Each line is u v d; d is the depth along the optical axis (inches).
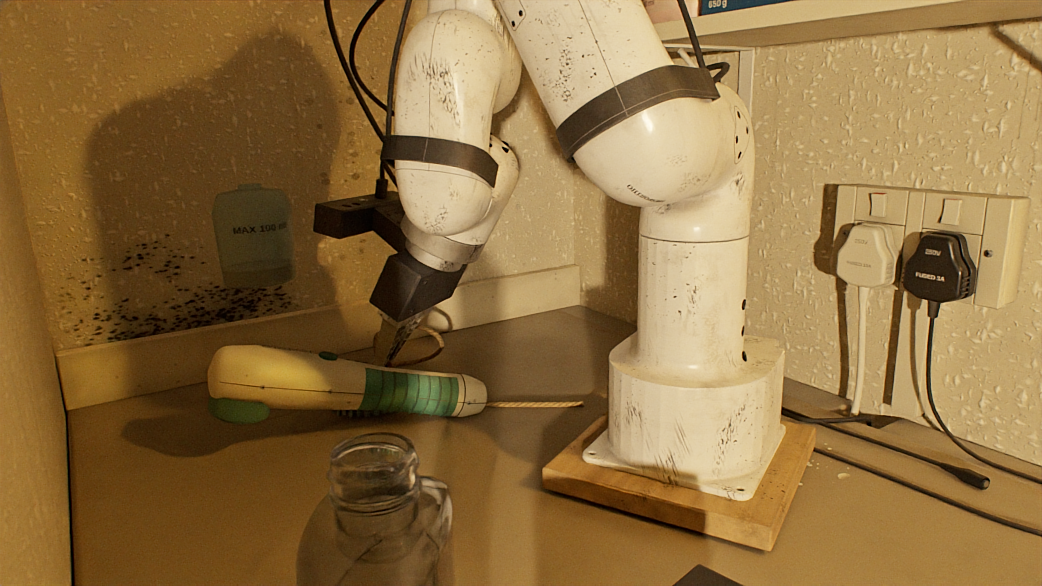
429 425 26.18
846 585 16.94
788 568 17.61
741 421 19.70
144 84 28.19
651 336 20.51
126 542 19.38
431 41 20.27
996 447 23.39
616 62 15.26
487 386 29.75
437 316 36.69
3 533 9.70
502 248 38.91
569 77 15.78
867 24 21.50
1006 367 22.76
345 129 32.93
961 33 22.37
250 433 25.88
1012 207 20.73
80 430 26.48
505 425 26.02
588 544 18.79
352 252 34.25
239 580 17.68
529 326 37.85
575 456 21.82
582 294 41.62
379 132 21.12
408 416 27.00
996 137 21.98
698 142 15.83
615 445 21.49
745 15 22.08
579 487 20.62
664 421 19.77
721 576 13.54
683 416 19.53
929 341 22.91
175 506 21.13
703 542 18.75
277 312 32.83
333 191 33.18
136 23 27.65
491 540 19.08
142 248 29.26
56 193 27.28
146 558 18.65
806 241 28.30
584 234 40.57
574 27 15.44
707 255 19.21
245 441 25.25
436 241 23.86
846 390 27.80
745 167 19.17
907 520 19.50
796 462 21.12
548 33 15.80
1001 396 23.02
